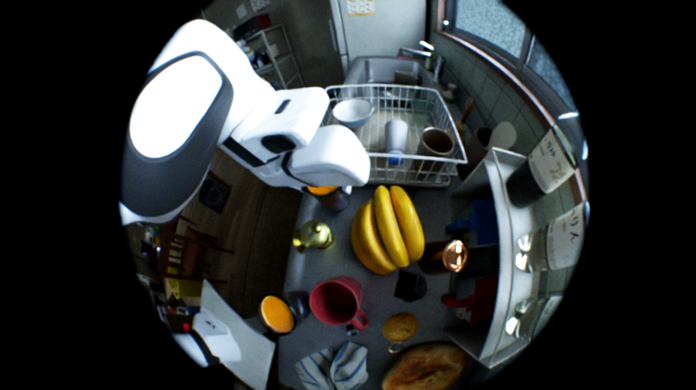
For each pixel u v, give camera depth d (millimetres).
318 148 153
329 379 134
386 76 937
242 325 218
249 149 117
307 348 212
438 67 532
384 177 390
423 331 211
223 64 61
